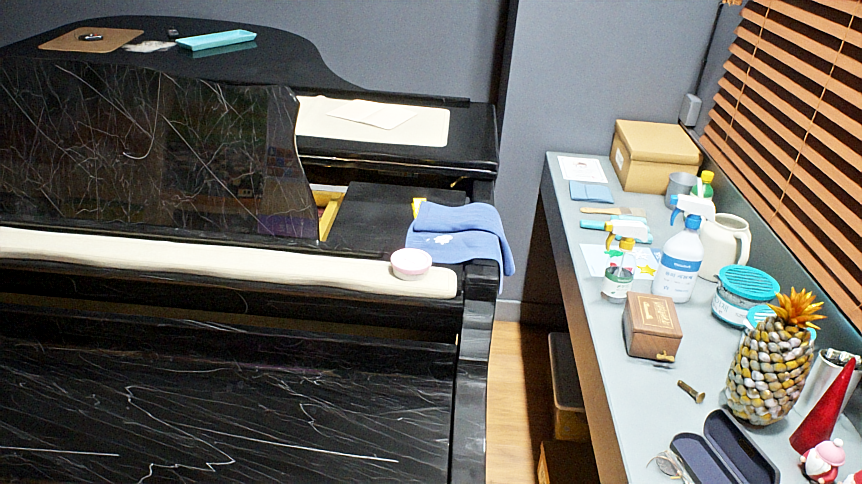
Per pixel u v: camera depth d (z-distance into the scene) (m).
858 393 1.099
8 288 1.051
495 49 2.414
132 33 2.111
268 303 1.031
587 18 1.928
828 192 1.186
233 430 0.968
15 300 1.193
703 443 1.036
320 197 1.359
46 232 1.057
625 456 1.014
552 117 2.095
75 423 0.963
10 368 1.031
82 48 1.911
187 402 1.000
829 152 1.205
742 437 0.983
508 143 2.152
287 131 1.036
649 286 1.456
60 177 1.070
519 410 2.103
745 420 1.086
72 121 1.048
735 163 1.572
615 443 1.062
